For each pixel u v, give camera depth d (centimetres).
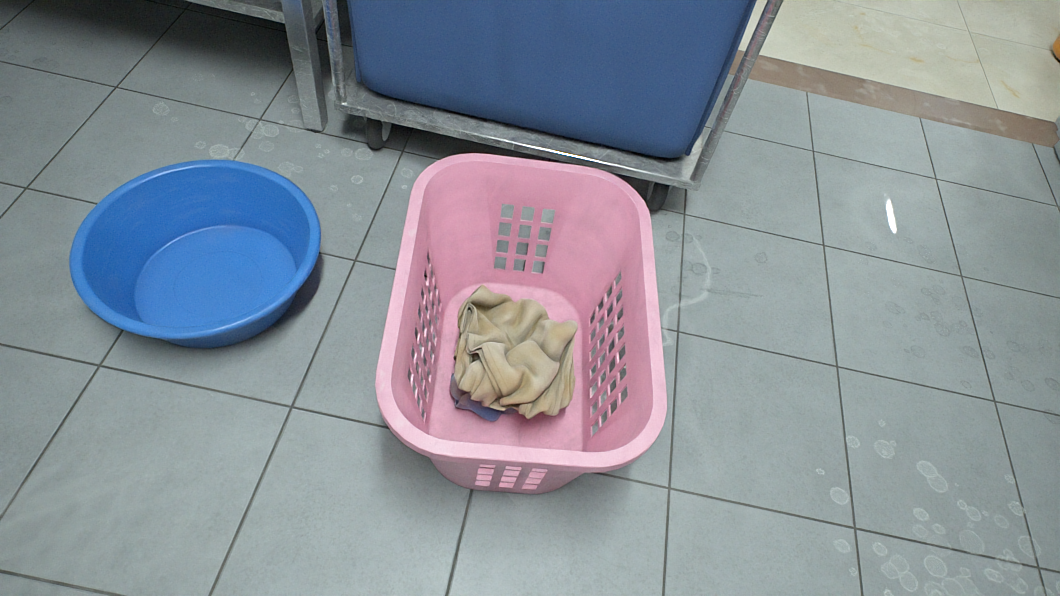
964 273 142.5
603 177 105.9
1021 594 103.6
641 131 120.9
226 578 89.2
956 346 130.5
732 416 114.4
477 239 115.0
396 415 78.0
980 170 164.0
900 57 188.8
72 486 93.1
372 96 126.9
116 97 136.8
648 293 93.8
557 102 118.9
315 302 115.6
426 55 115.4
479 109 123.4
